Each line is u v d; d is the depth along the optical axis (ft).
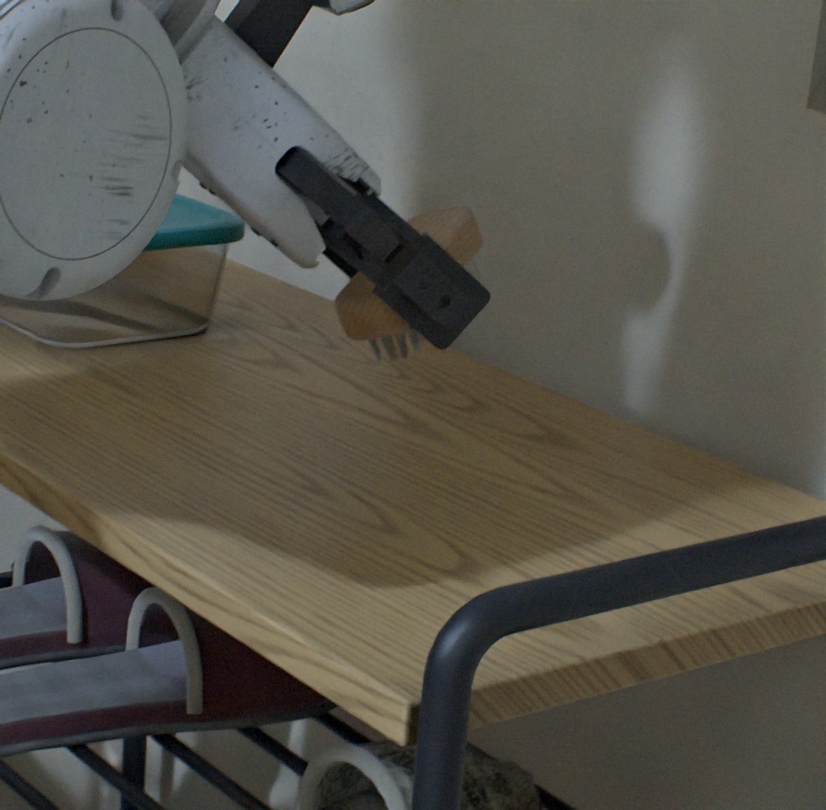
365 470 2.876
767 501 2.888
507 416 3.176
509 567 2.565
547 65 3.377
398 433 3.049
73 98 2.013
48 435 2.911
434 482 2.851
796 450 3.052
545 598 2.172
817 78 2.703
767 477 3.104
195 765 3.429
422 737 2.151
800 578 2.610
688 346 3.201
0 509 5.139
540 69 3.391
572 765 3.538
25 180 1.990
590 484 2.896
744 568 2.352
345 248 2.730
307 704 3.603
